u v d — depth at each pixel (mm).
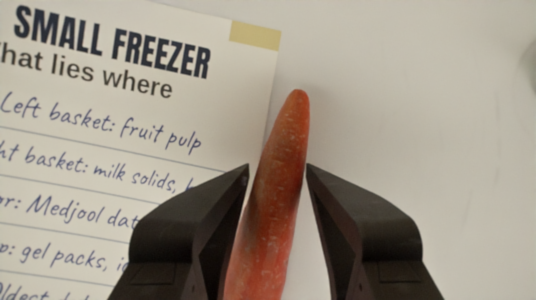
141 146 151
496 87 158
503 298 163
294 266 158
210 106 152
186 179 153
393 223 72
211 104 151
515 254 163
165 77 150
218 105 152
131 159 151
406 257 69
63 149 150
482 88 158
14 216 150
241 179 124
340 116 156
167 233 68
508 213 162
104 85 149
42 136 149
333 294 98
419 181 159
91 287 153
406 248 69
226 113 152
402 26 155
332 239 107
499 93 159
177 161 152
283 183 124
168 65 150
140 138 151
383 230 70
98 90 149
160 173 152
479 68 158
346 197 91
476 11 156
